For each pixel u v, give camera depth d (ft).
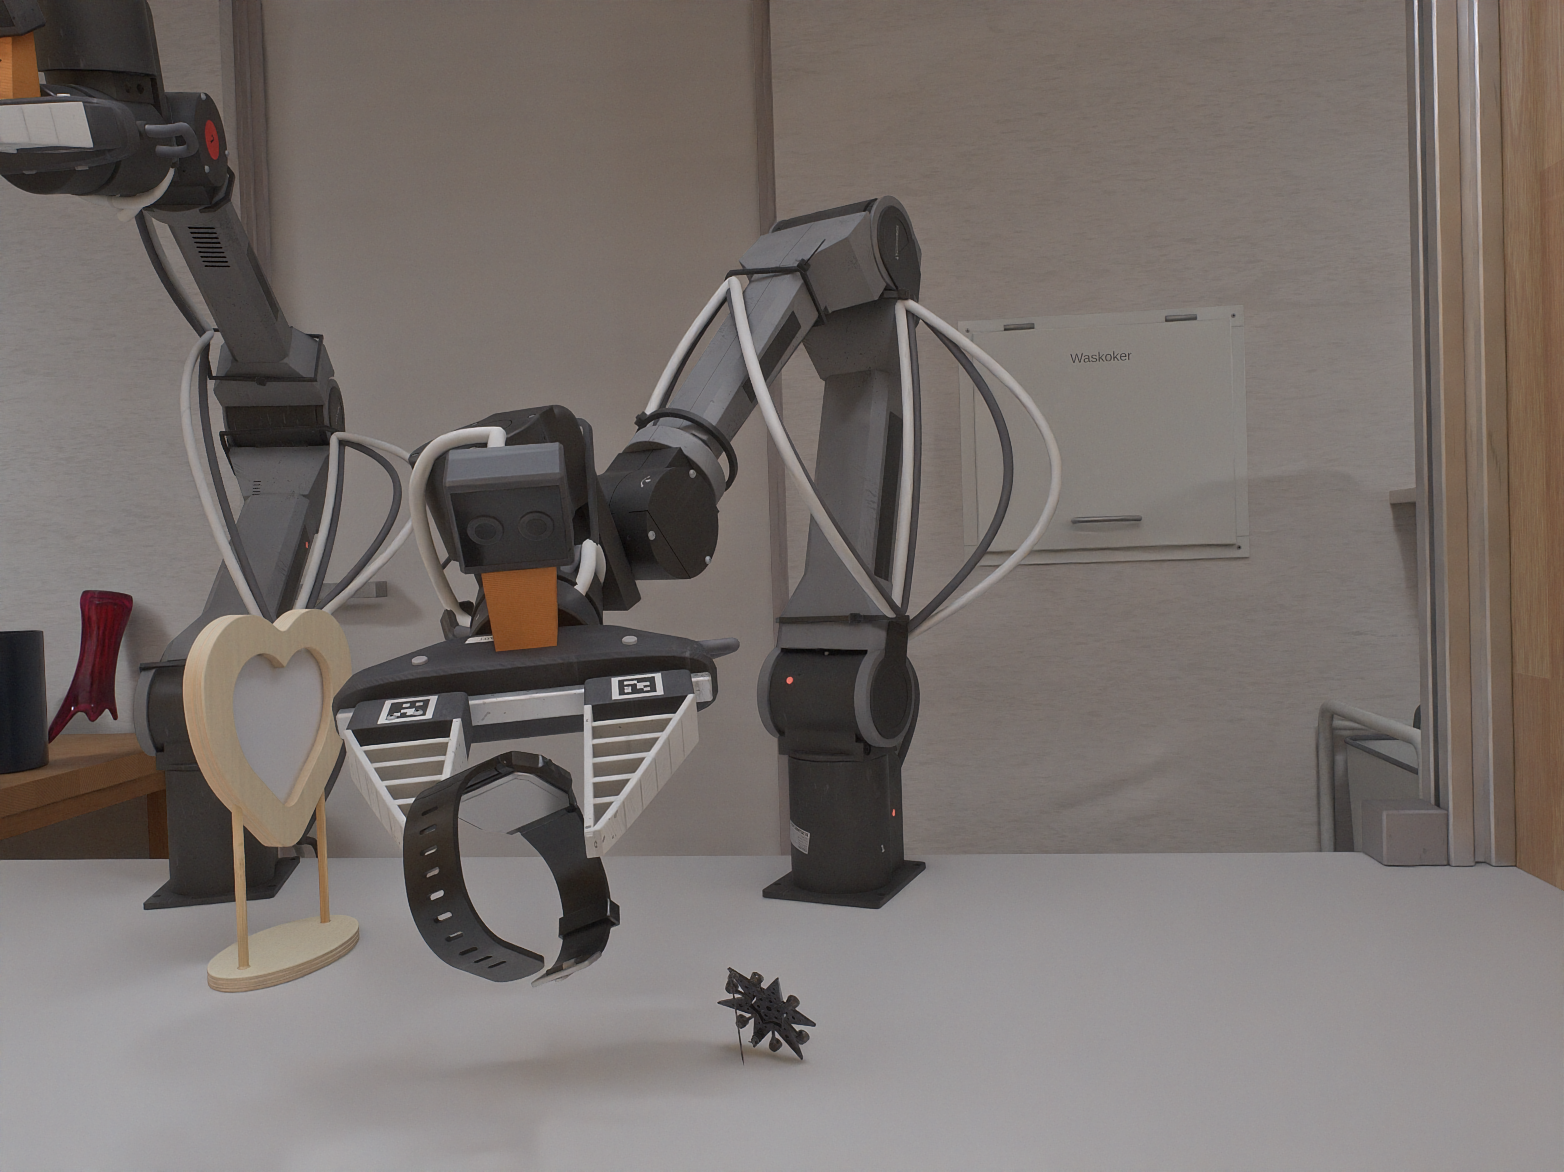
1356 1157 1.281
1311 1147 1.305
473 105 6.848
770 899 2.318
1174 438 6.101
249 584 2.532
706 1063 1.574
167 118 2.219
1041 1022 1.674
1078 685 6.255
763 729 6.733
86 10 1.958
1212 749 6.180
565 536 1.378
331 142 6.958
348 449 6.993
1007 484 2.288
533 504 1.341
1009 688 6.300
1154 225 6.149
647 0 6.709
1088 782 6.262
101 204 2.131
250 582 2.533
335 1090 1.530
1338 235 6.040
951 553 6.319
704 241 6.704
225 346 2.975
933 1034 1.644
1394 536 6.044
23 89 1.835
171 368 6.836
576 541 1.754
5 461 6.979
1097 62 6.164
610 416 6.795
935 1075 1.516
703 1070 1.553
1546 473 2.220
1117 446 6.137
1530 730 2.304
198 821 2.428
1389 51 5.989
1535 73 2.215
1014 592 6.284
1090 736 6.255
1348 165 6.026
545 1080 1.539
